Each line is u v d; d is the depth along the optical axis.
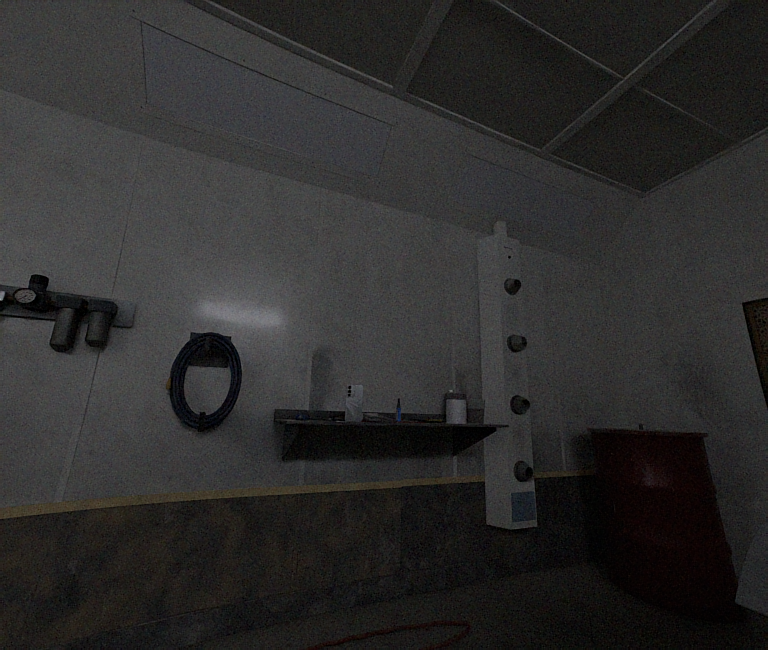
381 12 1.609
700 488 1.930
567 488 2.464
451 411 1.785
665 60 1.817
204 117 1.820
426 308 2.288
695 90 1.975
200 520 1.569
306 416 1.688
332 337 1.992
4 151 1.570
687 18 1.651
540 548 2.272
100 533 1.433
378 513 1.894
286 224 2.014
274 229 1.979
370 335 2.089
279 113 1.893
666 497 1.938
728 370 2.242
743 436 2.153
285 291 1.935
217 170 1.915
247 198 1.952
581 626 1.667
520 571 2.167
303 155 2.027
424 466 2.062
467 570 2.026
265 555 1.642
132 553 1.459
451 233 2.498
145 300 1.655
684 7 1.612
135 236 1.693
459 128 2.178
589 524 2.478
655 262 2.692
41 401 1.444
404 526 1.937
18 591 1.328
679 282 2.533
